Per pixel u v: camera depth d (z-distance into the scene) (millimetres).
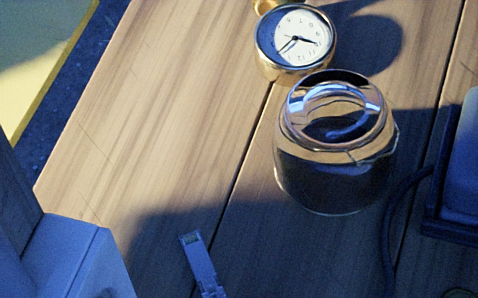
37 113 1895
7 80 879
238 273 600
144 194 643
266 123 667
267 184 637
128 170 656
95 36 2000
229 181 642
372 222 611
